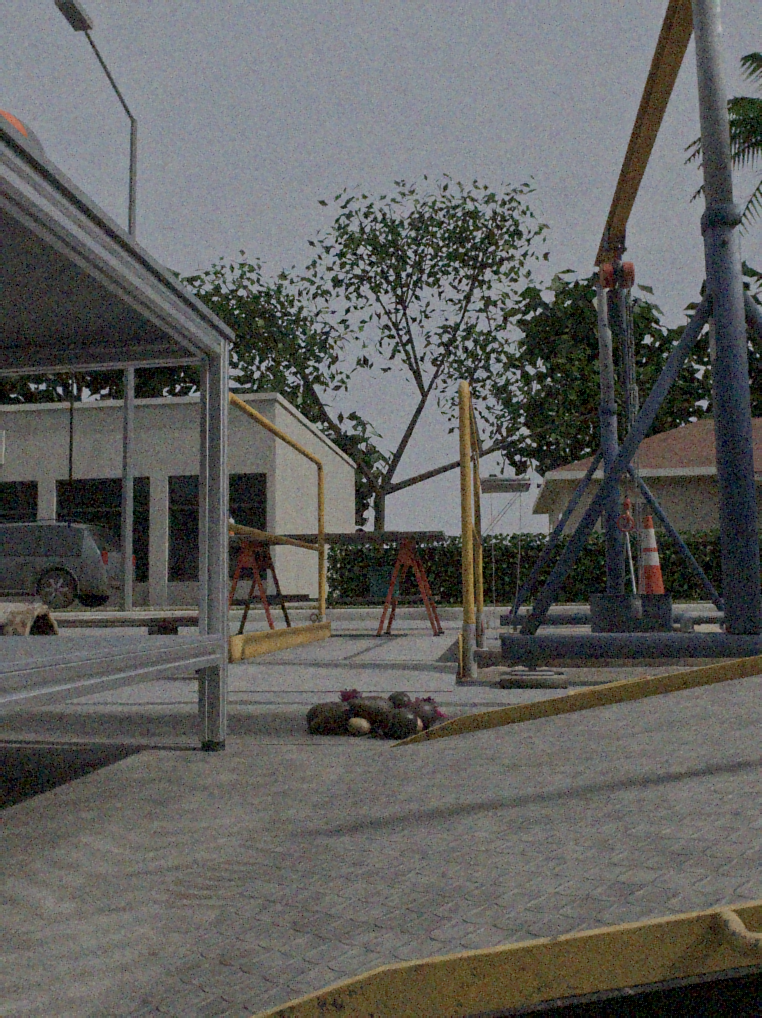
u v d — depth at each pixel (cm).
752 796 86.9
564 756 127.2
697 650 290.1
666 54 369.4
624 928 53.5
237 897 89.9
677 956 53.0
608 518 613.3
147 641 154.0
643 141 441.6
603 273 557.9
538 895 72.0
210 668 181.8
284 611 739.1
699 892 65.2
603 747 127.6
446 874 83.0
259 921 80.6
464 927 68.4
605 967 53.4
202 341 175.5
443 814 107.4
